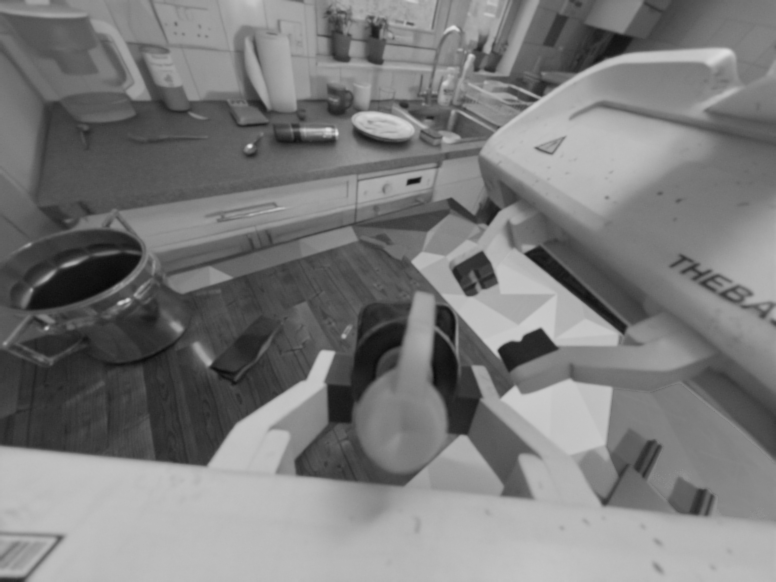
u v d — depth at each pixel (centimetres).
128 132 75.3
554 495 5.1
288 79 96.7
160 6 76.1
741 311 5.7
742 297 5.8
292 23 94.2
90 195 56.8
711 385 7.3
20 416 45.0
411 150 101.2
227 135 84.0
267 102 98.9
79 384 49.4
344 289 74.7
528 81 163.7
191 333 59.2
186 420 48.7
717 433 65.8
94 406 47.7
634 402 67.4
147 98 89.7
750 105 7.7
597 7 165.7
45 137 71.2
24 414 45.3
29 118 67.5
